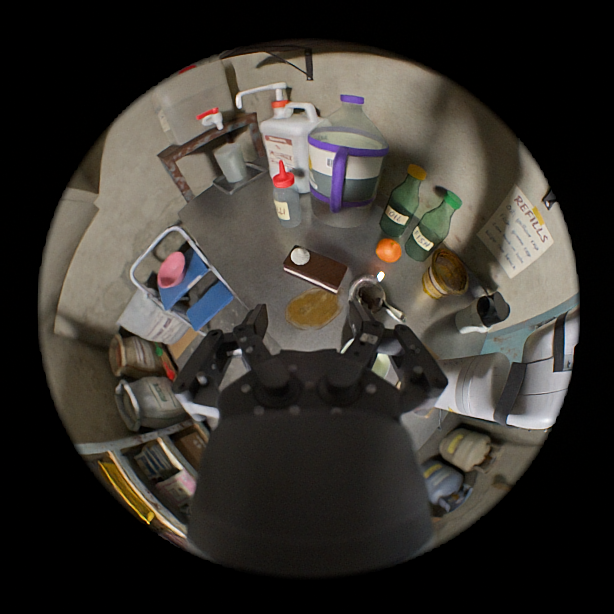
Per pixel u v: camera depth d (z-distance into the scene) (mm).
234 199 479
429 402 66
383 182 375
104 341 687
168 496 255
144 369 861
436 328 343
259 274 393
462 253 329
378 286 363
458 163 167
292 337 352
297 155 334
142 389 673
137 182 393
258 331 130
